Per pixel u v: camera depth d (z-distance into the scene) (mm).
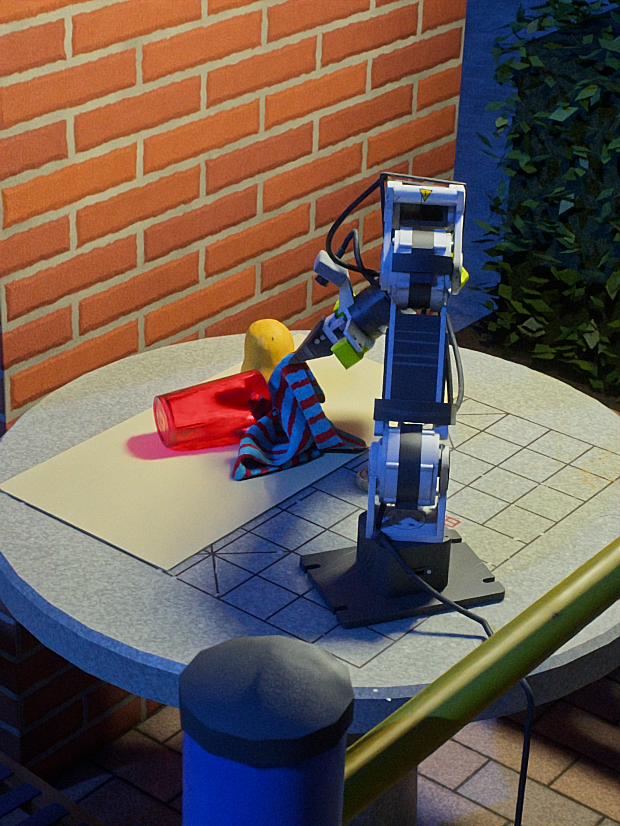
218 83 2523
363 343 2063
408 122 2923
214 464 2126
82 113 2331
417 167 2986
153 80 2416
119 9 2324
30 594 1891
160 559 1945
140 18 2359
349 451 2165
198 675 897
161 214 2516
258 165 2652
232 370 2337
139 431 2188
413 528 1878
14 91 2225
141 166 2452
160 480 2089
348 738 2132
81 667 1854
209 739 872
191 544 1973
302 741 867
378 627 1854
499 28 6282
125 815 2680
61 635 1860
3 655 2589
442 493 1856
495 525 2036
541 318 3745
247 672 885
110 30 2323
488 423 2244
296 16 2612
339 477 2116
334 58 2714
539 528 2034
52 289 2391
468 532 2021
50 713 2675
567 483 2123
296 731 866
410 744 1018
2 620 2561
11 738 2649
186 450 2152
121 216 2452
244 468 2095
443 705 1046
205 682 890
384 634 1844
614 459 2177
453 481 2117
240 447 2111
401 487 1844
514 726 2899
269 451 2143
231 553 1964
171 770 2773
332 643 1827
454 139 3048
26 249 2329
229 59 2525
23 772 2305
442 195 1870
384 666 1797
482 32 6233
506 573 1951
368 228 2929
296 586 1914
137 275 2517
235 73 2545
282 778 877
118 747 2816
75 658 1856
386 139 2889
